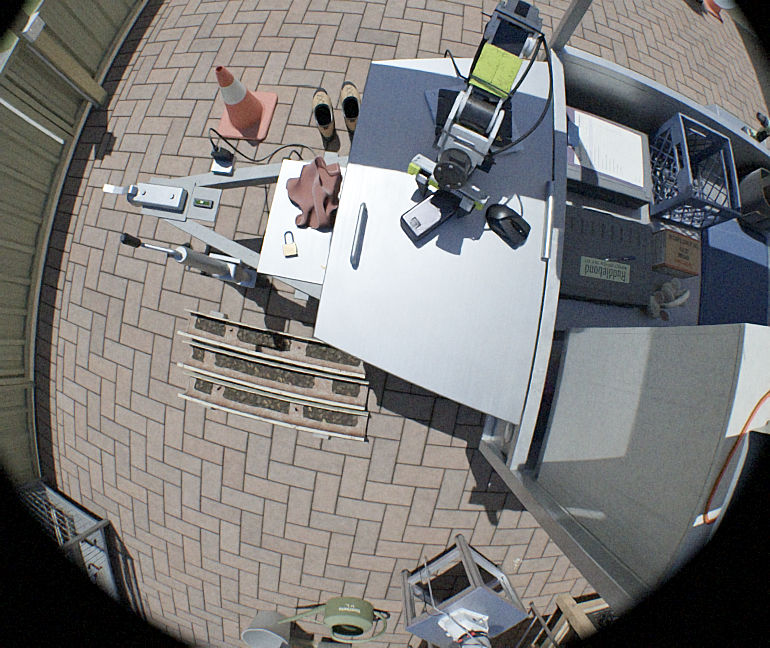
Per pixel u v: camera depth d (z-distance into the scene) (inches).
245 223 71.53
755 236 48.79
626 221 45.16
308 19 79.20
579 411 28.67
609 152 46.50
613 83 43.44
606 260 44.09
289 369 65.51
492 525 61.97
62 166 71.04
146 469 63.47
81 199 72.68
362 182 34.41
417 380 31.77
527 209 34.04
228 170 52.42
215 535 61.19
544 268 33.20
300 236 51.62
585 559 15.83
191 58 78.01
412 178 34.46
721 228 49.00
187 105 75.79
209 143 74.16
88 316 68.41
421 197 34.19
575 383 30.86
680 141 41.15
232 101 65.12
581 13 33.31
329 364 65.40
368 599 58.78
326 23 78.95
